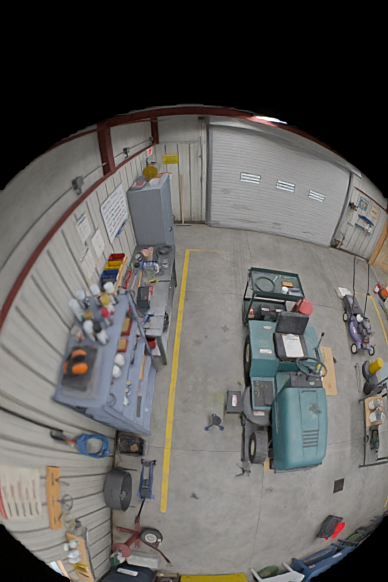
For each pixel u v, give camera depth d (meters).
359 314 3.218
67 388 1.364
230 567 1.875
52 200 0.952
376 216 2.740
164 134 2.296
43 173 0.671
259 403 2.434
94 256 1.818
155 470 2.564
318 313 3.493
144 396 2.486
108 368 1.450
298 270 3.928
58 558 0.776
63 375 1.356
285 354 2.397
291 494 2.343
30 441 1.047
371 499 2.000
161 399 2.948
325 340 3.272
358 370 3.033
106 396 1.372
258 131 1.949
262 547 2.007
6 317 0.797
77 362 1.384
